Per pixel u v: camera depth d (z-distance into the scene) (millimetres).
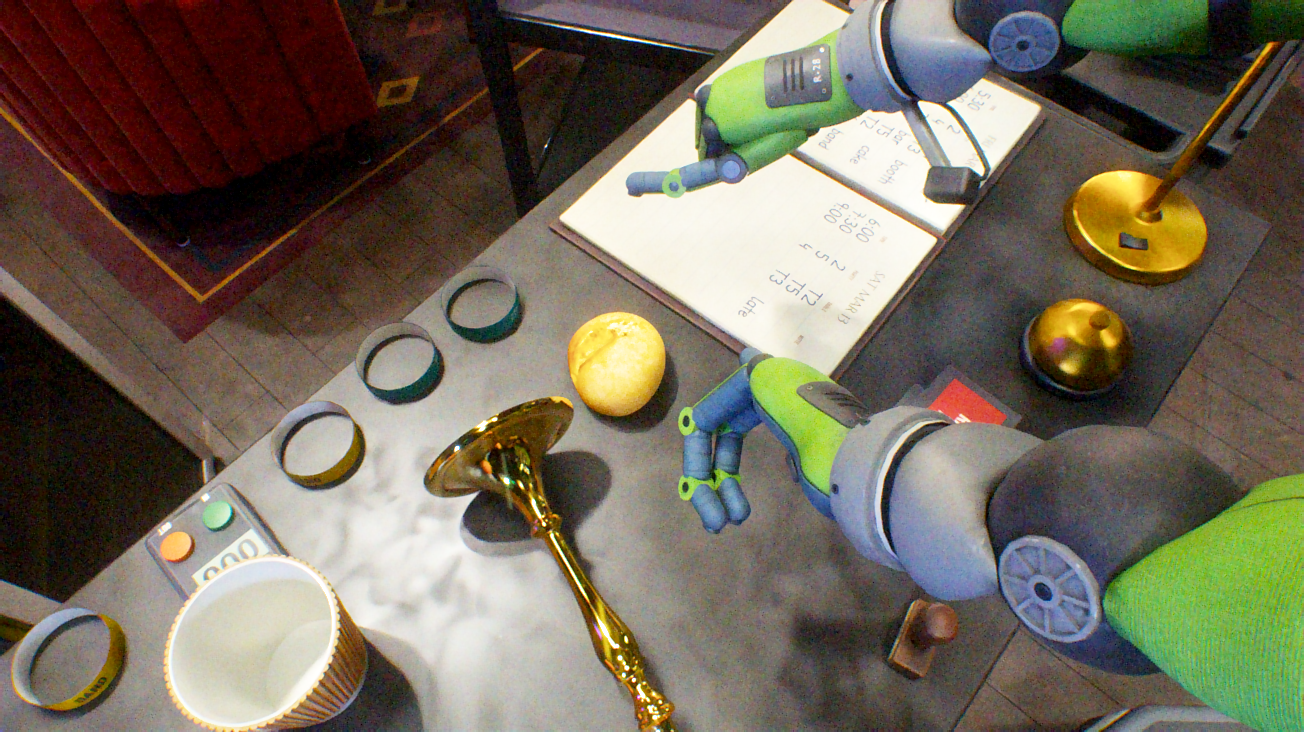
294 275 1904
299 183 2032
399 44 2273
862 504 322
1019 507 263
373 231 1964
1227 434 1691
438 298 764
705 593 631
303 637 614
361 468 683
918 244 770
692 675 602
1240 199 1988
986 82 866
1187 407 1721
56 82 1468
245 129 1679
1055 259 779
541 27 1312
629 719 588
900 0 464
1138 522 239
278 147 1746
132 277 1900
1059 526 249
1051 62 421
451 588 634
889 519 311
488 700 595
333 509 666
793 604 626
